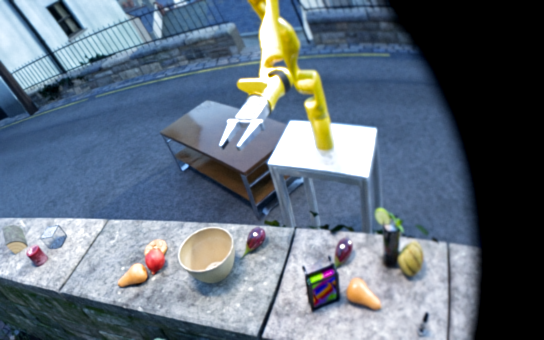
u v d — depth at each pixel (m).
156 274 1.328
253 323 0.970
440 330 0.549
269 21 0.793
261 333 0.972
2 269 1.970
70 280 1.586
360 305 0.775
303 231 1.054
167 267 1.319
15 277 1.846
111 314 1.500
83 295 1.481
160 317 1.218
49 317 2.139
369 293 0.736
